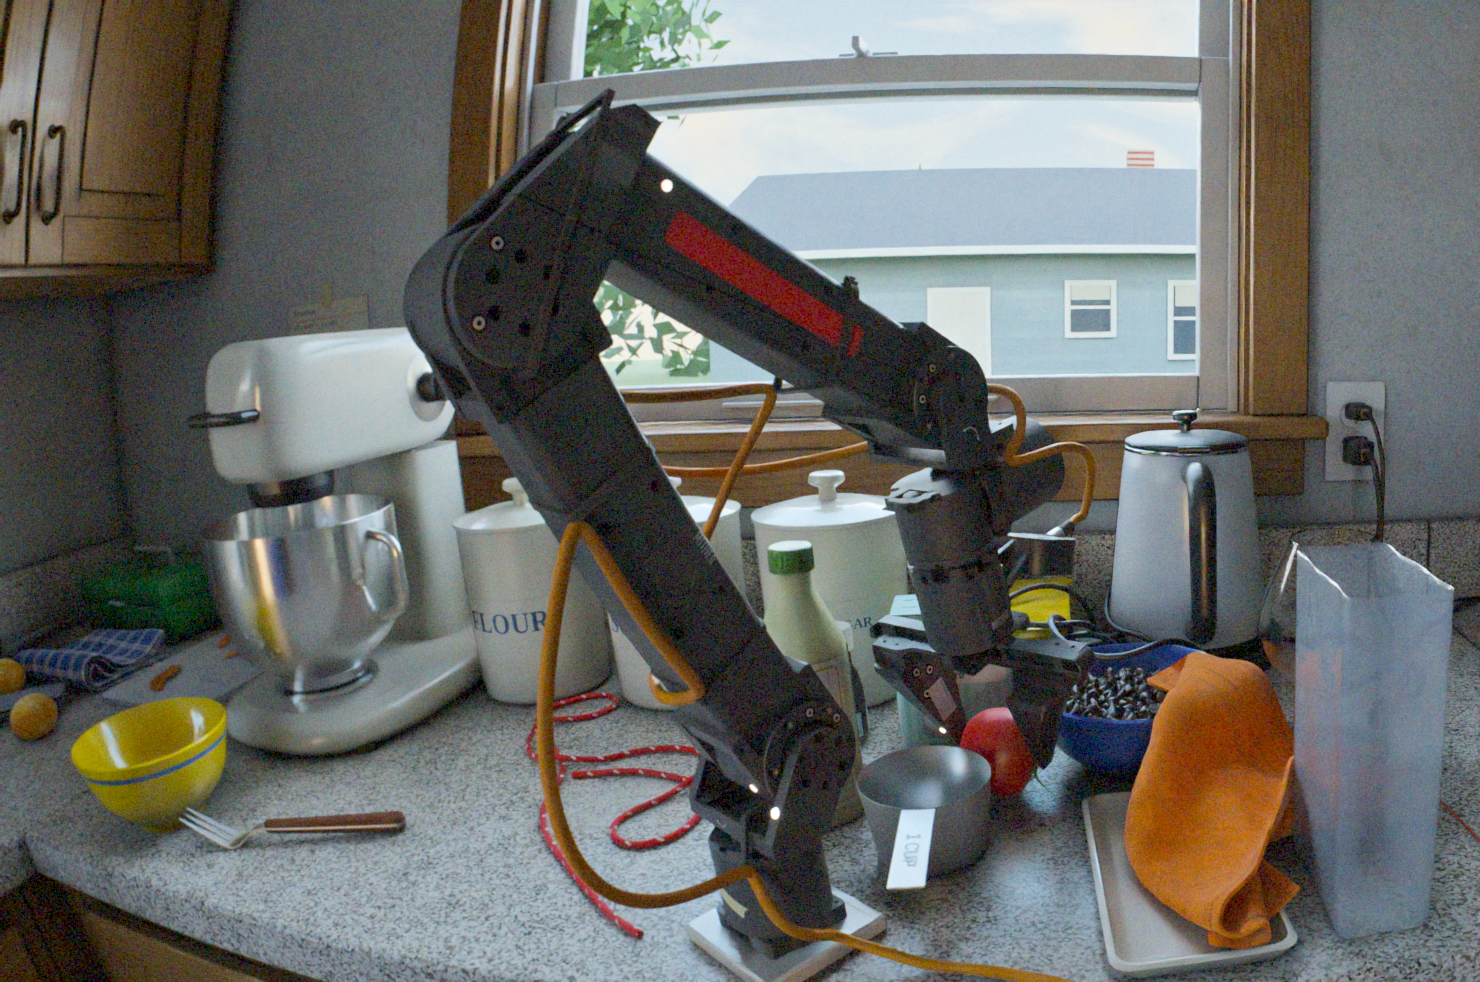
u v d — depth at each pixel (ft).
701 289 1.177
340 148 2.463
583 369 1.022
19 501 1.592
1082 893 1.651
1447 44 3.295
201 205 2.180
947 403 1.610
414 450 2.275
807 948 1.351
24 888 0.762
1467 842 1.844
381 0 2.405
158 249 1.952
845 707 1.819
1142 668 2.415
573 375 1.009
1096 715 2.104
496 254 0.855
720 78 2.929
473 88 2.540
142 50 1.646
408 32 2.466
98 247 1.605
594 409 1.041
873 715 2.401
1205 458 2.710
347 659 1.804
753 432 1.524
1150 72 3.246
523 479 1.039
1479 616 3.373
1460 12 3.285
